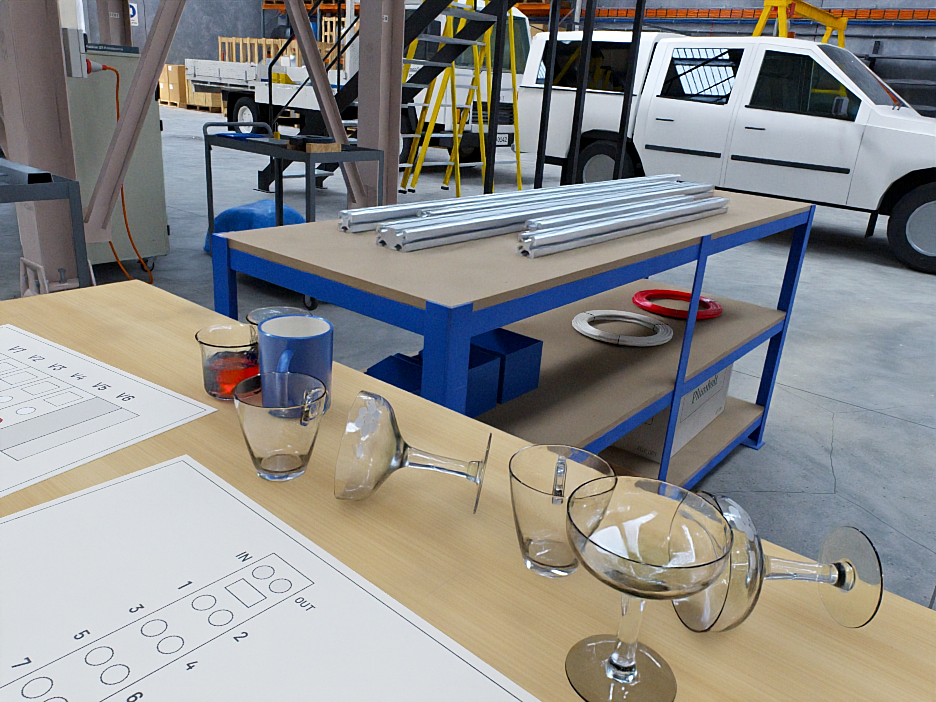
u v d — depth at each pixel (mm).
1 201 2144
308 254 1286
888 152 5885
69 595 508
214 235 1380
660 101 7068
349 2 9425
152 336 994
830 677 487
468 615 519
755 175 6614
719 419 2575
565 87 7737
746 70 6601
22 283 3596
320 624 499
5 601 499
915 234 5921
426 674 464
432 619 512
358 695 444
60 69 3294
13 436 711
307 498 646
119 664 454
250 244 1327
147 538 575
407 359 1579
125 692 434
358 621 504
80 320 1033
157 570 540
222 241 1368
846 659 504
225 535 586
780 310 2595
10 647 461
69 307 1083
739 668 489
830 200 6262
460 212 1618
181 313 1093
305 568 554
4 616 485
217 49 23658
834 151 6142
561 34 7844
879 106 6084
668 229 1786
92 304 1103
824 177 6237
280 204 4582
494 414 1613
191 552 562
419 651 482
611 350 2067
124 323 1034
